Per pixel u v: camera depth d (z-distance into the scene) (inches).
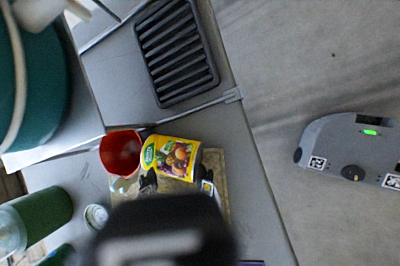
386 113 29.66
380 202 31.44
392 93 29.14
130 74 13.36
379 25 28.74
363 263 33.54
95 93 14.93
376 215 31.88
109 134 11.96
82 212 17.53
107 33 13.29
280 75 34.19
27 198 15.63
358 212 32.71
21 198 15.72
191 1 10.18
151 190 8.21
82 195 17.23
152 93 12.86
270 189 10.91
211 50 10.23
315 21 31.39
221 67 10.78
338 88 31.35
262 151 37.14
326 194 34.05
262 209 10.98
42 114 6.91
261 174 10.73
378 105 29.86
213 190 8.07
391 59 28.72
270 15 33.54
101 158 11.87
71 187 17.69
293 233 37.11
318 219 35.11
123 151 13.19
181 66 10.92
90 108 7.49
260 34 34.60
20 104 5.90
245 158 10.94
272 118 35.63
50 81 6.70
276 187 37.09
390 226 31.44
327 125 27.49
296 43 32.70
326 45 31.23
